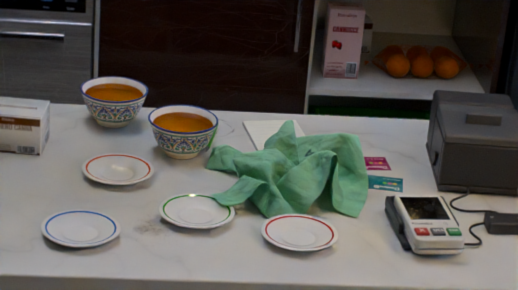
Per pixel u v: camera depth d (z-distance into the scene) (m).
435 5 4.250
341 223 2.121
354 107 4.234
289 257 2.007
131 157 2.248
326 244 2.022
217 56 3.678
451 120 2.248
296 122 2.457
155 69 3.680
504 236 2.126
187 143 2.252
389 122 2.513
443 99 2.321
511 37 3.781
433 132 2.330
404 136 2.458
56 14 3.612
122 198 2.139
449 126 2.230
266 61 3.695
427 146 2.390
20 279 1.901
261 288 1.938
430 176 2.309
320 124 2.478
